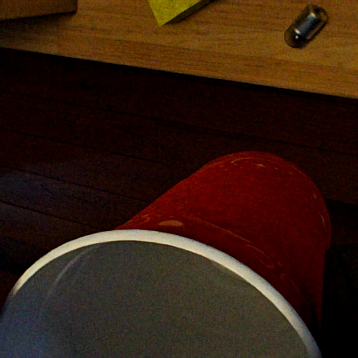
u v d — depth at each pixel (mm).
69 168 1756
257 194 231
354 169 1400
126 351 244
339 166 1414
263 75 588
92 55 668
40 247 1858
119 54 653
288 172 263
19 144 1821
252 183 239
